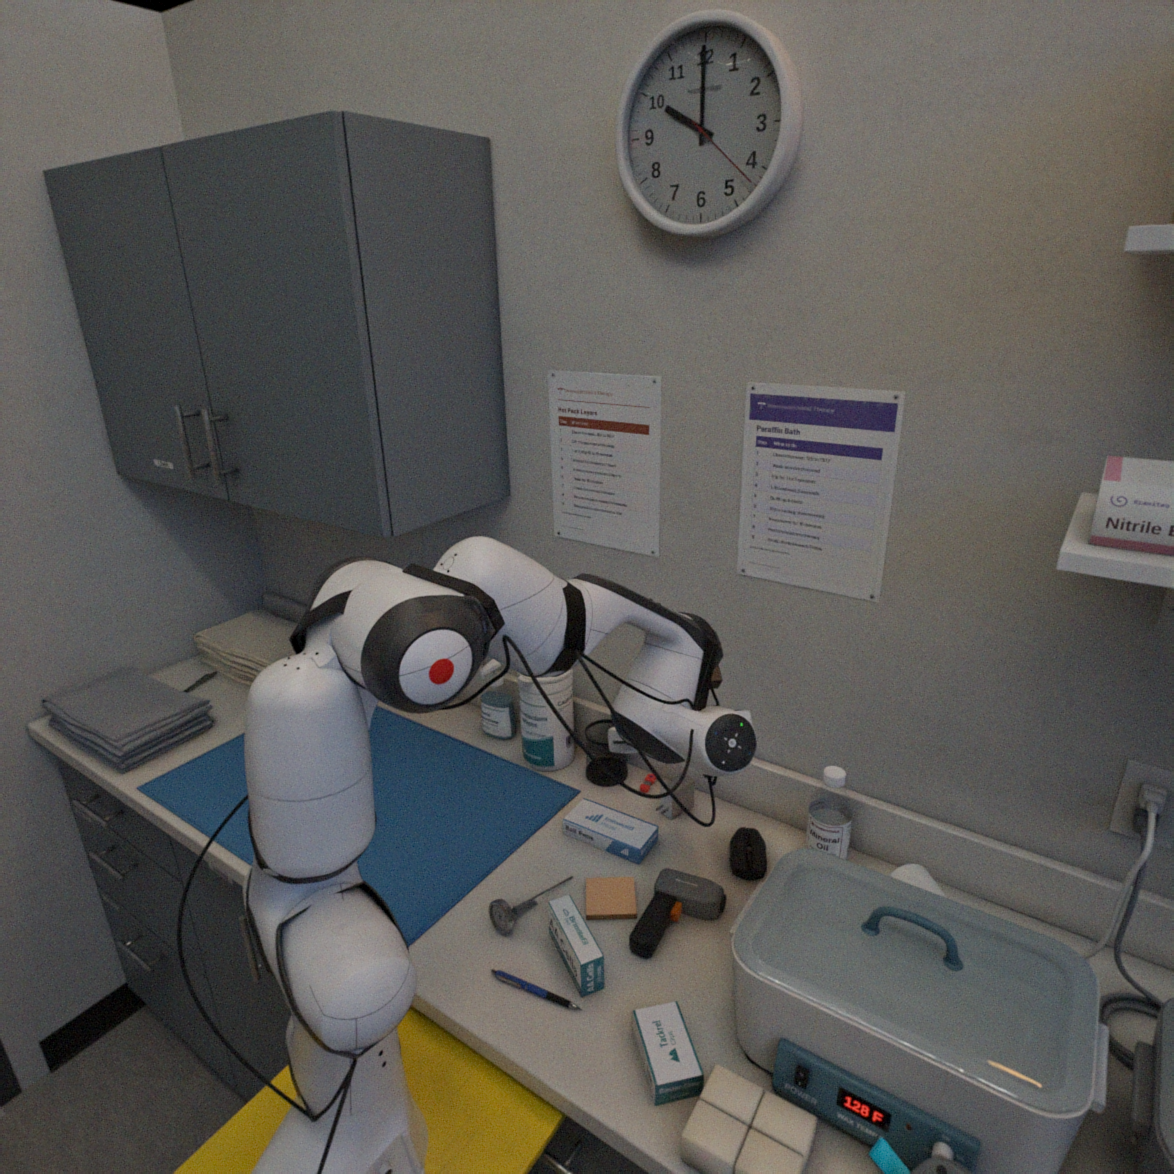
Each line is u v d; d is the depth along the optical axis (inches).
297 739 25.78
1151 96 32.08
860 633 46.74
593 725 58.48
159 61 66.28
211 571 79.01
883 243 39.50
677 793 53.13
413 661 24.92
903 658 45.68
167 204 52.27
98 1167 66.77
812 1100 33.78
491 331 54.44
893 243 39.24
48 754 69.51
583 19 44.86
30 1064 73.41
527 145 49.50
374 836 52.45
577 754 61.17
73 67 61.35
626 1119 34.64
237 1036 63.96
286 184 45.03
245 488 57.60
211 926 59.38
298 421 51.36
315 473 52.05
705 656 37.77
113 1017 79.31
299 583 80.71
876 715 47.80
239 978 59.37
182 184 50.65
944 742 45.82
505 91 49.21
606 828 51.14
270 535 81.06
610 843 50.30
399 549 69.52
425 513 52.52
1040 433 38.11
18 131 59.26
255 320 50.66
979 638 42.82
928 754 46.63
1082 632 39.77
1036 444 38.35
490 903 44.86
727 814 54.03
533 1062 37.25
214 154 47.88
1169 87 31.69
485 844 51.49
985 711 43.87
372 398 47.13
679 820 53.54
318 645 27.77
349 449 49.20
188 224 51.61
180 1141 68.66
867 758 49.07
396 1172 33.26
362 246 44.42
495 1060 38.35
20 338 61.87
